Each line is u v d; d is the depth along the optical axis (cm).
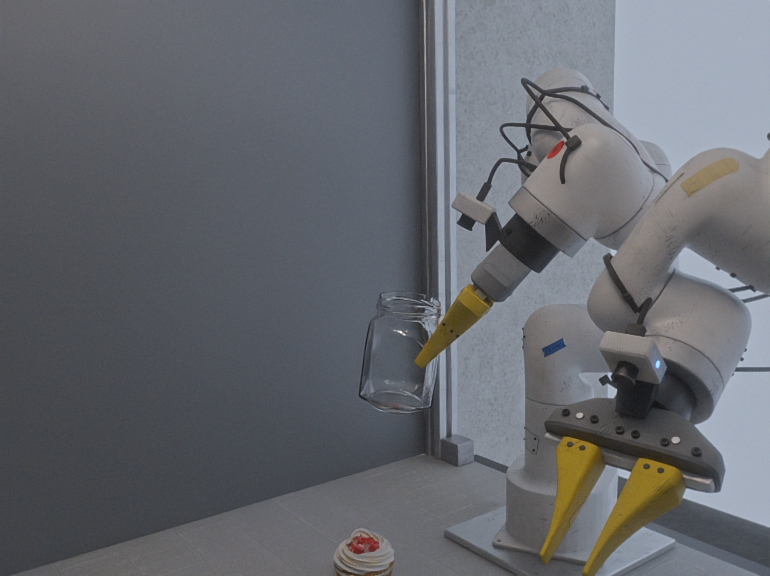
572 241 63.3
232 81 94.2
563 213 62.1
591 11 148.4
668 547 86.2
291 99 99.6
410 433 118.0
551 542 48.4
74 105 83.0
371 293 110.7
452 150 112.6
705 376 52.3
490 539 88.0
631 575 81.0
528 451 86.4
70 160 83.3
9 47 78.6
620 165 61.0
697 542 88.9
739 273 54.8
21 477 83.2
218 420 97.4
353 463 111.6
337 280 106.8
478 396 138.5
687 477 48.2
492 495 103.1
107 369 88.0
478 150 132.7
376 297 111.4
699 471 47.9
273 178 99.0
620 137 61.9
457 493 104.0
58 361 84.5
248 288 98.3
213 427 97.0
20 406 82.5
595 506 82.9
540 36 139.9
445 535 90.7
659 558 84.6
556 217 62.3
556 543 48.9
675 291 55.8
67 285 84.3
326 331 106.4
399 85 110.3
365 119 107.2
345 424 110.0
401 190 112.4
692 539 89.7
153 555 87.6
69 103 82.7
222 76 93.3
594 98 74.0
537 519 83.4
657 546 85.5
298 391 104.5
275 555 87.0
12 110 79.3
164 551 88.5
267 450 102.3
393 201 111.6
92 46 83.6
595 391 160.8
